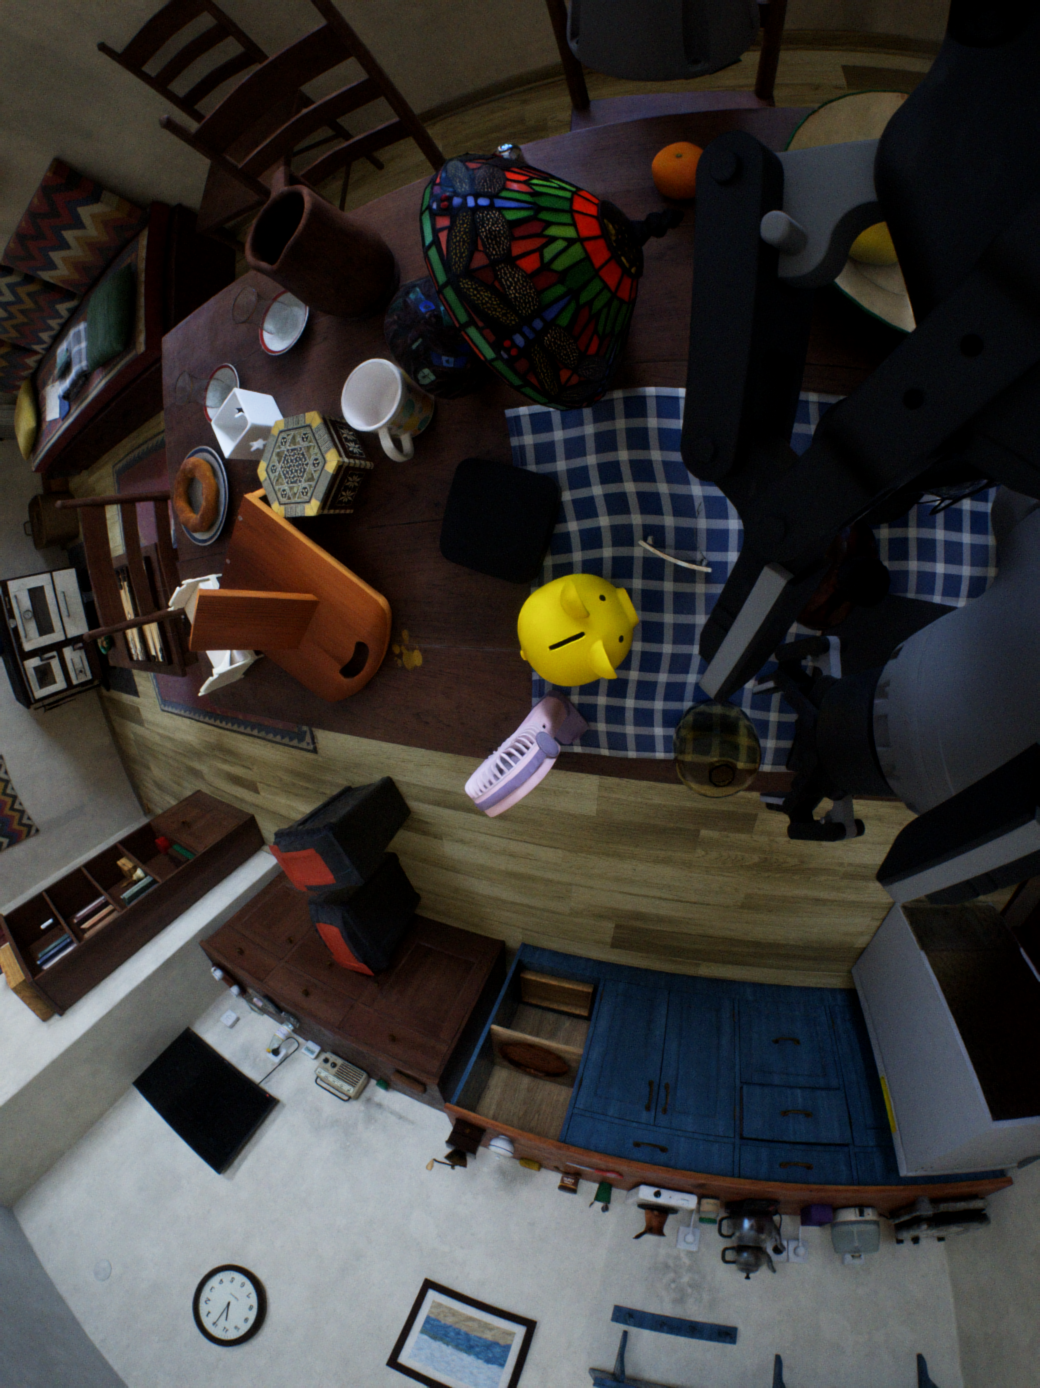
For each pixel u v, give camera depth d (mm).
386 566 566
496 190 185
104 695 3046
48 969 1122
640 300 338
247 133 592
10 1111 677
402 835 1880
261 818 2391
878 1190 522
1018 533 74
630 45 175
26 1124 710
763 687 304
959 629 105
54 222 629
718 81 474
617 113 393
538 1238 844
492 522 458
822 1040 1087
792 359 54
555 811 1509
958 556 292
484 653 555
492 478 440
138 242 871
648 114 378
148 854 2226
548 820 1534
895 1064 748
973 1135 366
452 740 623
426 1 352
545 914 1723
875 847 1069
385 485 525
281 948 1804
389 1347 465
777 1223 710
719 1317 464
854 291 238
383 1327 528
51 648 2172
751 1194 703
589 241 205
